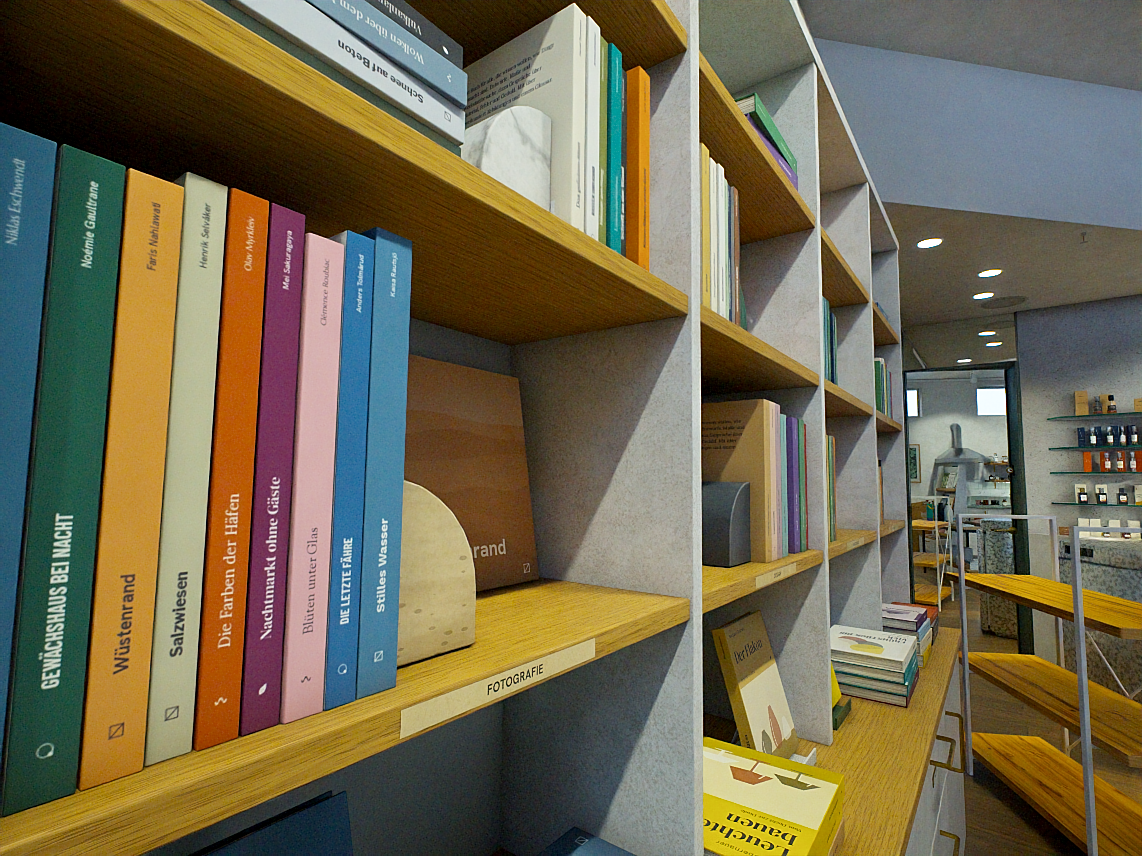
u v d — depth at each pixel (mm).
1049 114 2701
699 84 763
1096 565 2888
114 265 254
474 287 588
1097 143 2740
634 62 724
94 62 273
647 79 665
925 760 1053
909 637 1497
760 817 709
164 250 270
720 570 856
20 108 308
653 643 672
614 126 601
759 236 1232
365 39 355
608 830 689
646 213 650
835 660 1380
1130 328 3685
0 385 225
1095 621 1819
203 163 360
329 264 336
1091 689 2235
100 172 252
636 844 666
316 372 327
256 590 299
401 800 664
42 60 272
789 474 1083
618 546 710
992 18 2387
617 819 683
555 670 451
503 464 731
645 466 696
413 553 408
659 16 652
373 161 356
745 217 1145
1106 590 2829
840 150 1542
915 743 1117
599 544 727
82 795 236
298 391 321
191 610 276
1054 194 2669
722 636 991
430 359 668
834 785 786
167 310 270
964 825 1911
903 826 846
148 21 249
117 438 253
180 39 258
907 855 915
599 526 729
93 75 282
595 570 728
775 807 731
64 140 337
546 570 774
